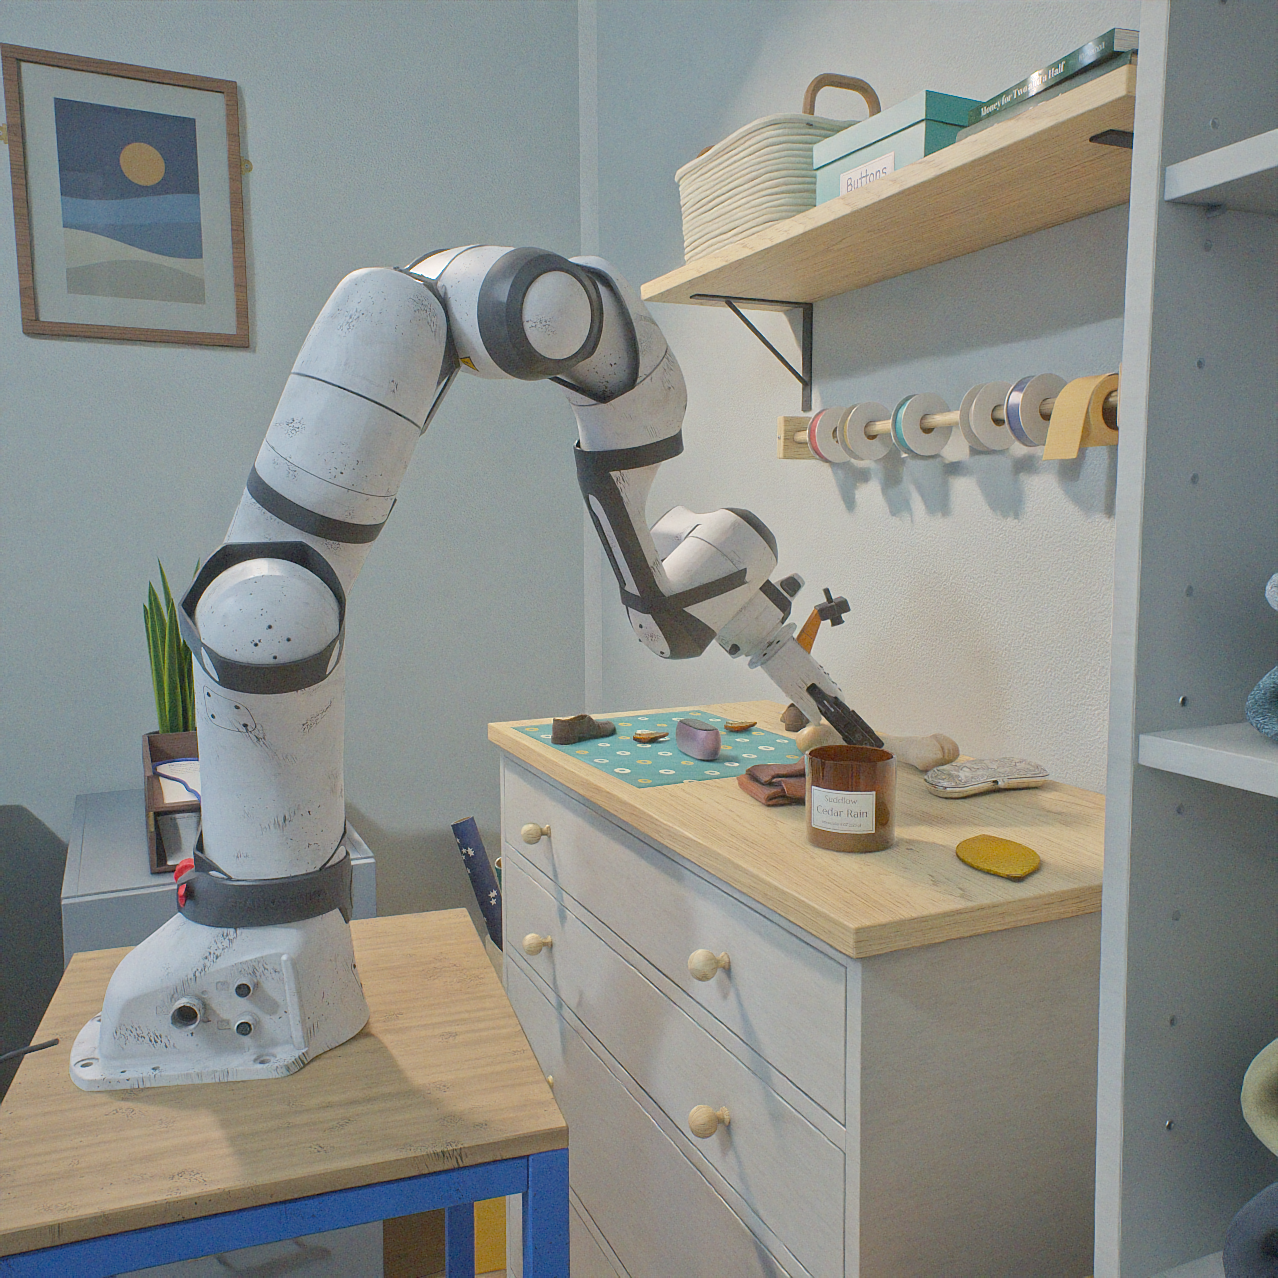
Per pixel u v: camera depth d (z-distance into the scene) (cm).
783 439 158.8
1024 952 88.5
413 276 91.5
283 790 87.5
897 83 146.3
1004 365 130.8
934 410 134.4
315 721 86.5
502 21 224.1
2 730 198.7
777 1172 94.4
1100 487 118.9
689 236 155.0
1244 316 65.4
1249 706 62.1
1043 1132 91.0
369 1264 168.3
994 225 122.2
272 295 210.6
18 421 195.6
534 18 226.7
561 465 237.1
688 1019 108.3
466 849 227.1
